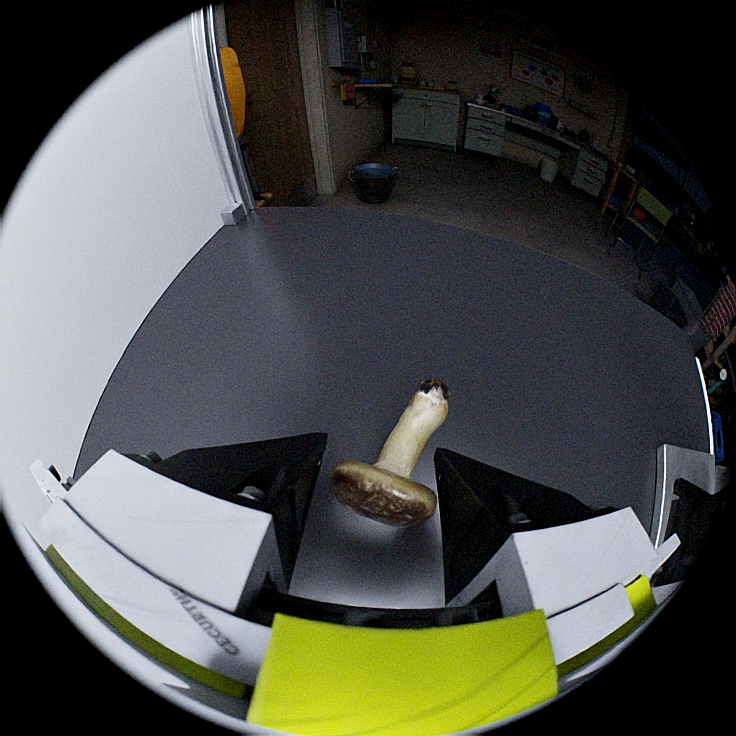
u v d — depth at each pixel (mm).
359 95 1598
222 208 358
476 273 289
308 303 273
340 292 278
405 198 1795
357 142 1961
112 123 101
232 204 363
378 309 265
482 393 216
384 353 239
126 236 212
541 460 183
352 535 167
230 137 273
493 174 2185
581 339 239
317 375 231
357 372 231
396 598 140
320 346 246
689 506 89
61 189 90
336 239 327
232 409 218
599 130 1451
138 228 225
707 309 571
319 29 656
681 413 172
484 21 719
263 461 66
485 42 1138
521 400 210
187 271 322
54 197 86
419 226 338
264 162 1173
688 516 82
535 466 181
